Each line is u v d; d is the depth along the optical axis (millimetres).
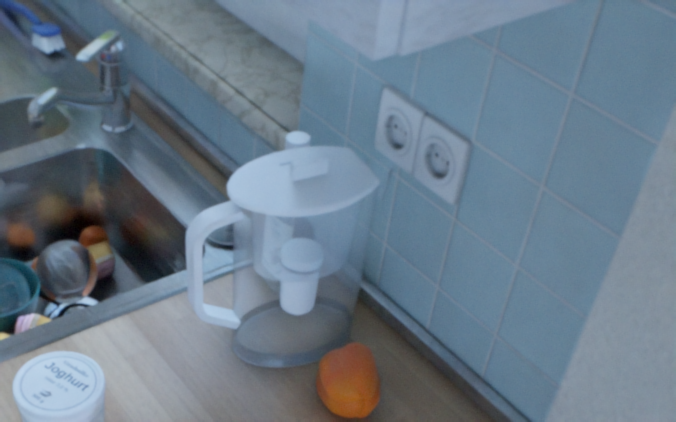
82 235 1583
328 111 1193
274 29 1455
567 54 846
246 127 1385
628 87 804
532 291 998
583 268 925
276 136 1295
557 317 981
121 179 1514
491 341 1088
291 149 1065
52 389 982
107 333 1217
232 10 1538
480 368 1124
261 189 1011
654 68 776
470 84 963
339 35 588
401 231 1156
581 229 908
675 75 763
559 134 888
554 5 618
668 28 752
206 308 1116
